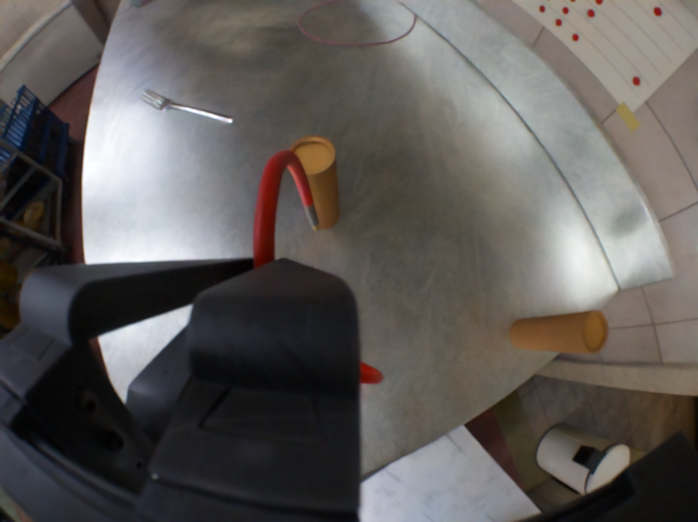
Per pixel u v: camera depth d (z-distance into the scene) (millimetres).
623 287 271
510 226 302
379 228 302
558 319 198
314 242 298
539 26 250
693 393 158
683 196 166
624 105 199
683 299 192
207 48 395
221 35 404
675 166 165
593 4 154
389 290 285
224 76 369
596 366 386
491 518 281
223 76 369
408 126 337
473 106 349
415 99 350
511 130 340
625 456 557
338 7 420
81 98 1616
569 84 265
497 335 271
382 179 317
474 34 329
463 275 288
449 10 337
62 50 1287
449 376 262
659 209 208
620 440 920
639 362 286
